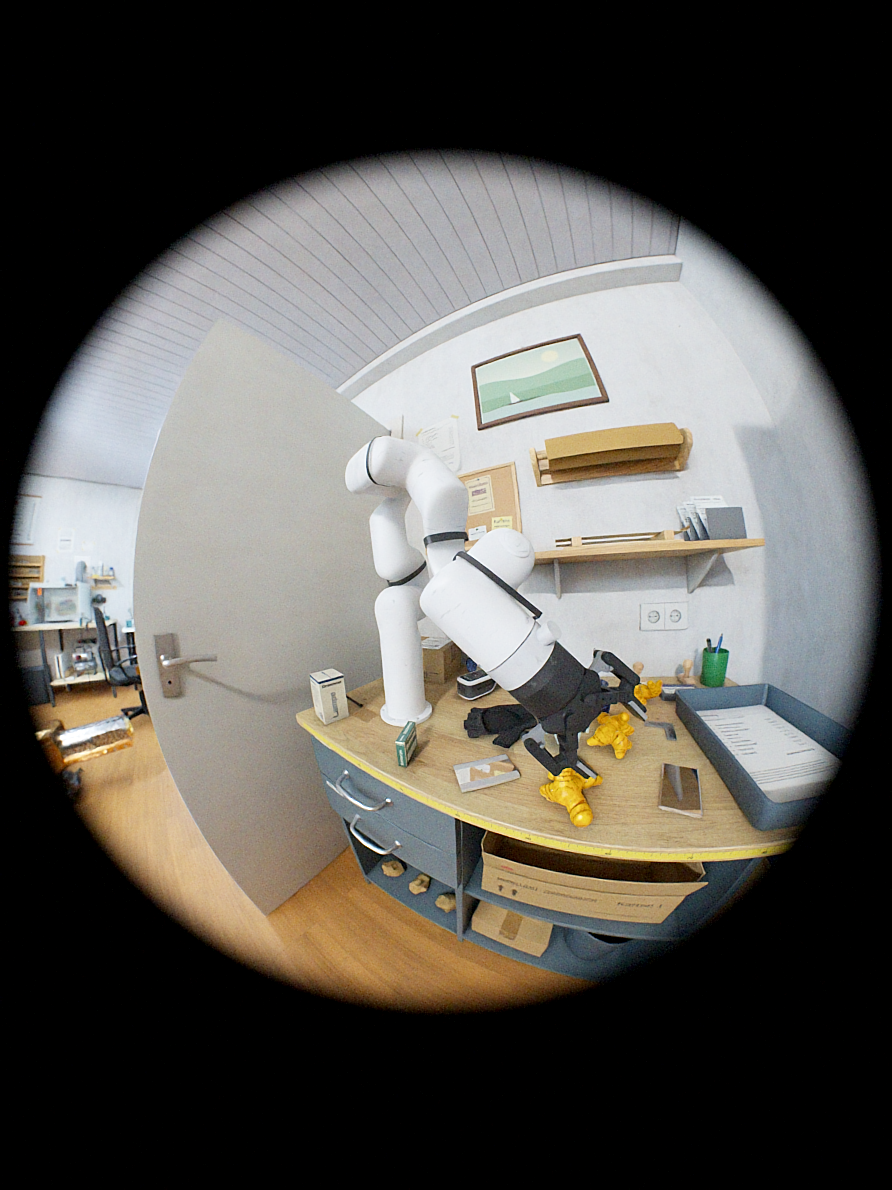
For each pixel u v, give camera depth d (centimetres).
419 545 96.3
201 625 38.1
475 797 24.4
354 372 111.9
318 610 69.9
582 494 64.5
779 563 31.0
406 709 45.1
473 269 52.7
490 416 79.1
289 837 42.1
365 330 82.8
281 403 53.7
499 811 21.6
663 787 17.4
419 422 97.9
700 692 30.4
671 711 33.6
